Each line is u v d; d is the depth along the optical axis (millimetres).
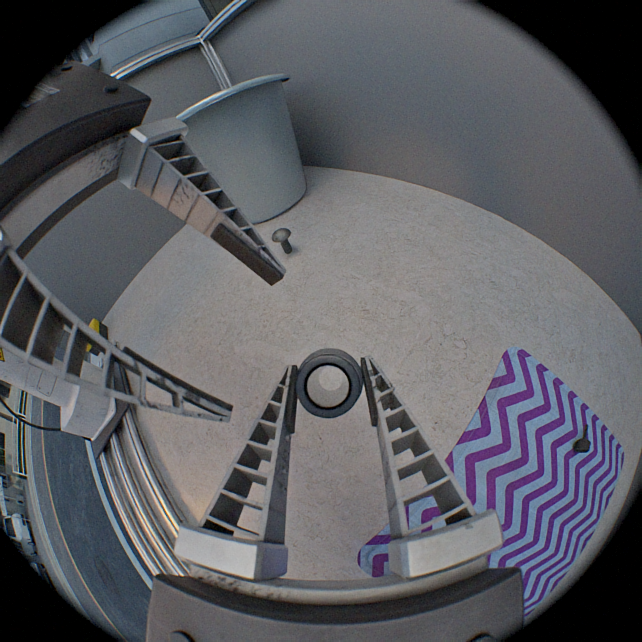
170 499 192
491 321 202
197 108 166
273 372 251
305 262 321
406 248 284
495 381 171
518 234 240
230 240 71
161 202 61
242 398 246
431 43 81
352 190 392
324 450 196
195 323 329
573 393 121
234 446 219
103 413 252
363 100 254
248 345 279
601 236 99
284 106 247
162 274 452
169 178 53
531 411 140
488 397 167
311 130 394
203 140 227
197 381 275
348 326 252
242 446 63
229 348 285
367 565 121
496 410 158
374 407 73
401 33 86
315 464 191
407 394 199
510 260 226
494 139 165
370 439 189
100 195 313
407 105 217
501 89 84
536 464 112
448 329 216
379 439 69
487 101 119
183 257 453
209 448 225
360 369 88
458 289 233
